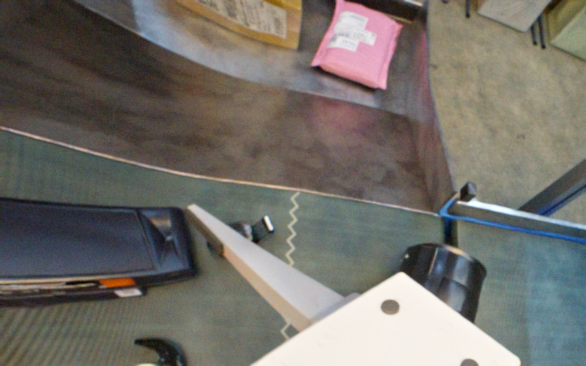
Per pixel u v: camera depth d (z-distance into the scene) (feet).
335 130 2.722
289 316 0.520
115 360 1.599
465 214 2.632
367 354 0.397
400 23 3.481
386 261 2.355
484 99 6.506
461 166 5.980
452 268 2.046
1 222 1.522
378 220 2.383
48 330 1.566
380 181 2.578
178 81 2.305
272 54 2.783
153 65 2.300
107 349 1.598
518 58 7.154
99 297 1.600
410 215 2.501
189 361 1.713
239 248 0.534
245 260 0.523
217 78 2.501
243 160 2.127
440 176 2.562
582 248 3.247
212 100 2.331
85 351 1.579
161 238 1.648
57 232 1.544
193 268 1.685
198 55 2.530
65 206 1.586
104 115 1.911
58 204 1.584
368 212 2.361
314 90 2.923
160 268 1.600
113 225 1.603
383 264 2.342
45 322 1.569
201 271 1.818
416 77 3.180
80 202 1.677
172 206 1.722
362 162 2.622
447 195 2.445
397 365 0.399
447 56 6.292
